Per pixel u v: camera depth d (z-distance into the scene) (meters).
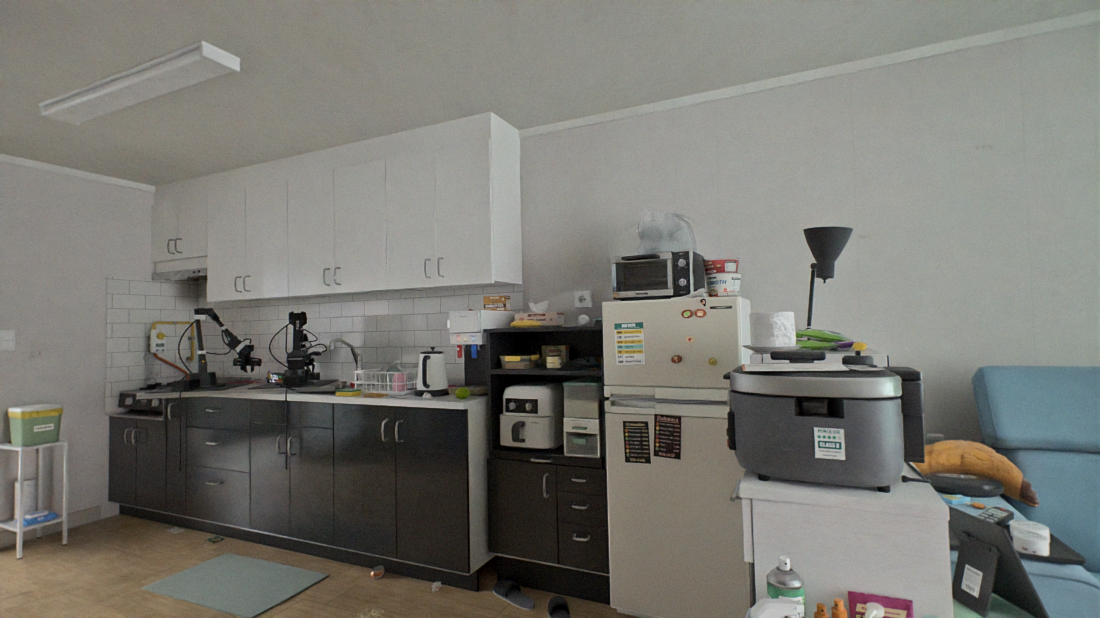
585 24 1.941
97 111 2.475
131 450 3.490
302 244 3.216
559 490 2.340
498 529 2.457
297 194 3.244
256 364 3.246
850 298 2.264
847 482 1.051
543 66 2.242
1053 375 1.821
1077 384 1.783
